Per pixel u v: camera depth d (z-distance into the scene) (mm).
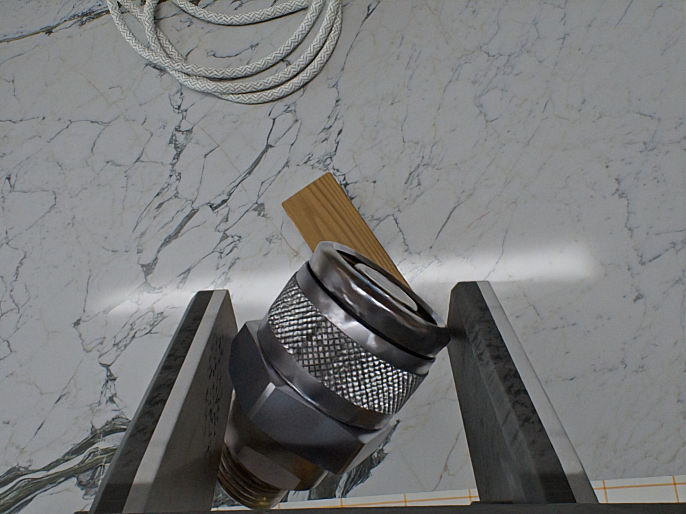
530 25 395
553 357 359
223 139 405
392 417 113
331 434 100
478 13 401
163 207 401
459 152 386
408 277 376
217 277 389
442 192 383
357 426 103
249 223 393
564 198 374
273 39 413
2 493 380
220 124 407
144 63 420
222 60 414
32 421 386
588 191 374
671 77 380
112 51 424
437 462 356
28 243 407
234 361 113
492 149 384
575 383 356
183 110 411
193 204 399
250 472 109
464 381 103
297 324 103
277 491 117
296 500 361
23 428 386
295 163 397
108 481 71
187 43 419
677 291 358
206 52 417
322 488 361
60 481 378
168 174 405
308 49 400
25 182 414
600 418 351
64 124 419
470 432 100
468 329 100
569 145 380
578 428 352
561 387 356
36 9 436
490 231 376
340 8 404
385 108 396
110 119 416
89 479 376
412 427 361
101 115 417
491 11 400
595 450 349
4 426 387
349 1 412
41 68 428
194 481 88
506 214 376
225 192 398
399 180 387
